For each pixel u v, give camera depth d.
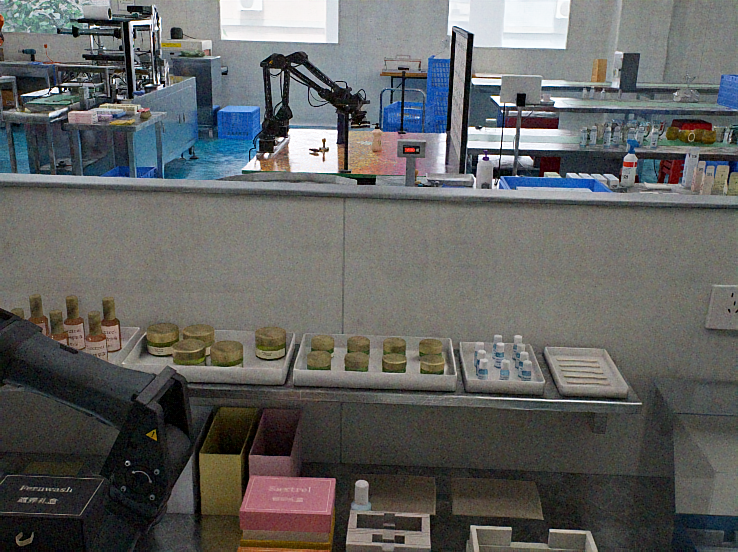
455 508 1.462
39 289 1.510
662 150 5.274
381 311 1.502
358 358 1.371
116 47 11.165
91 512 1.229
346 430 1.582
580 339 1.506
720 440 1.379
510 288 1.479
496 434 1.574
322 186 1.461
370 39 11.018
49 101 6.153
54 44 11.181
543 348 1.514
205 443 1.435
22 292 1.513
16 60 11.185
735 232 1.433
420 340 1.487
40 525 1.207
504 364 1.346
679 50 10.940
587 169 5.476
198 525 1.399
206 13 10.984
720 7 10.757
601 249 1.450
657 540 1.394
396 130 8.324
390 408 1.564
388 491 1.508
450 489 1.520
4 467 1.560
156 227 1.465
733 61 10.964
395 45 11.032
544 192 1.458
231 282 1.493
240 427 1.564
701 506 1.362
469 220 1.441
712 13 10.783
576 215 1.432
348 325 1.513
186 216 1.456
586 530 1.414
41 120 5.719
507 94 3.881
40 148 6.689
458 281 1.478
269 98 4.940
